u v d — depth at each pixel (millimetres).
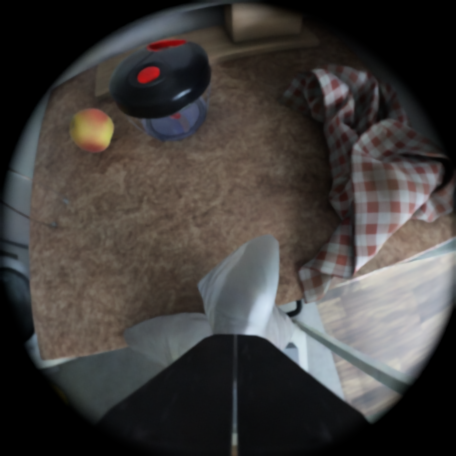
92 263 251
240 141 281
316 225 246
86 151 297
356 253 201
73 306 239
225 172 271
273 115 290
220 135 286
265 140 280
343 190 222
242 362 76
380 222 193
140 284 241
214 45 321
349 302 1050
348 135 230
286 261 238
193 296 234
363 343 993
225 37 326
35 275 252
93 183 281
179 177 273
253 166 271
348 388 943
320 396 55
